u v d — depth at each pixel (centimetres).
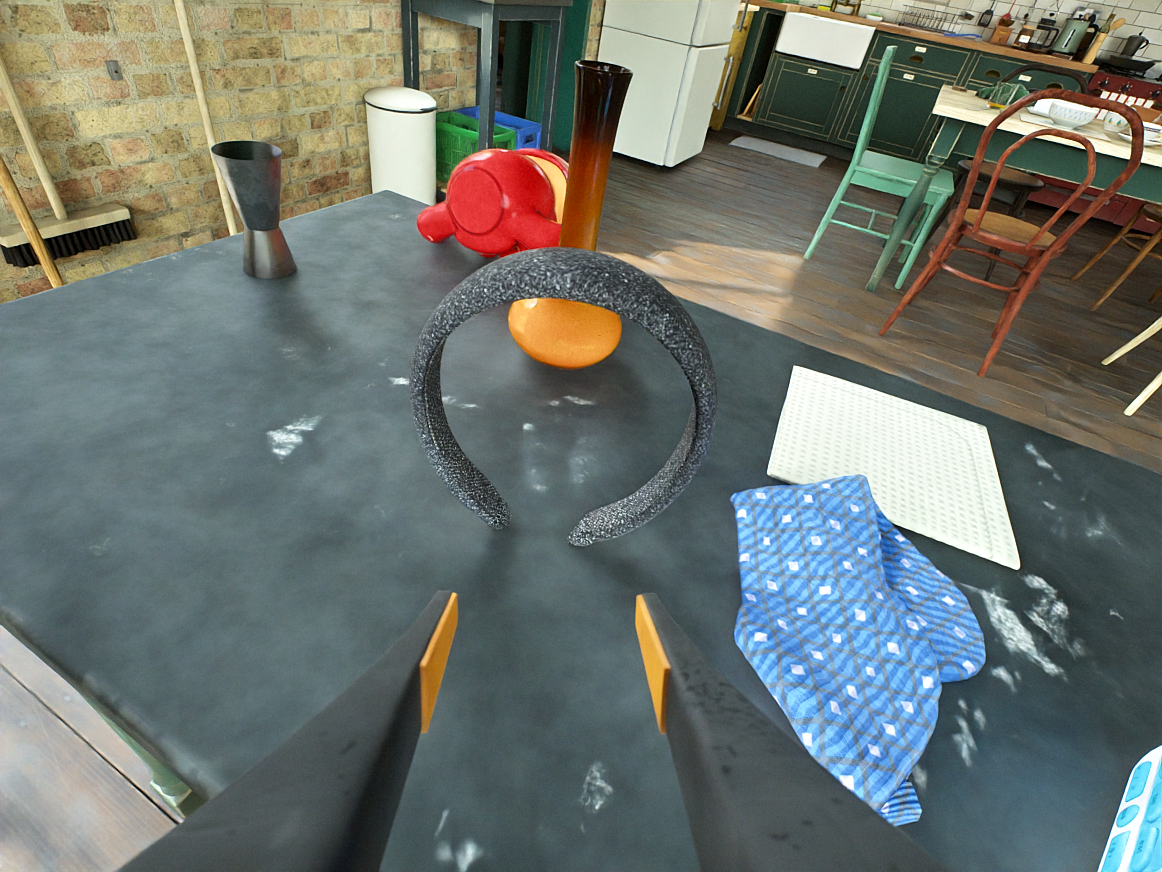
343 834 6.6
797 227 325.8
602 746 23.4
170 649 23.9
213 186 187.0
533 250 22.2
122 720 21.9
